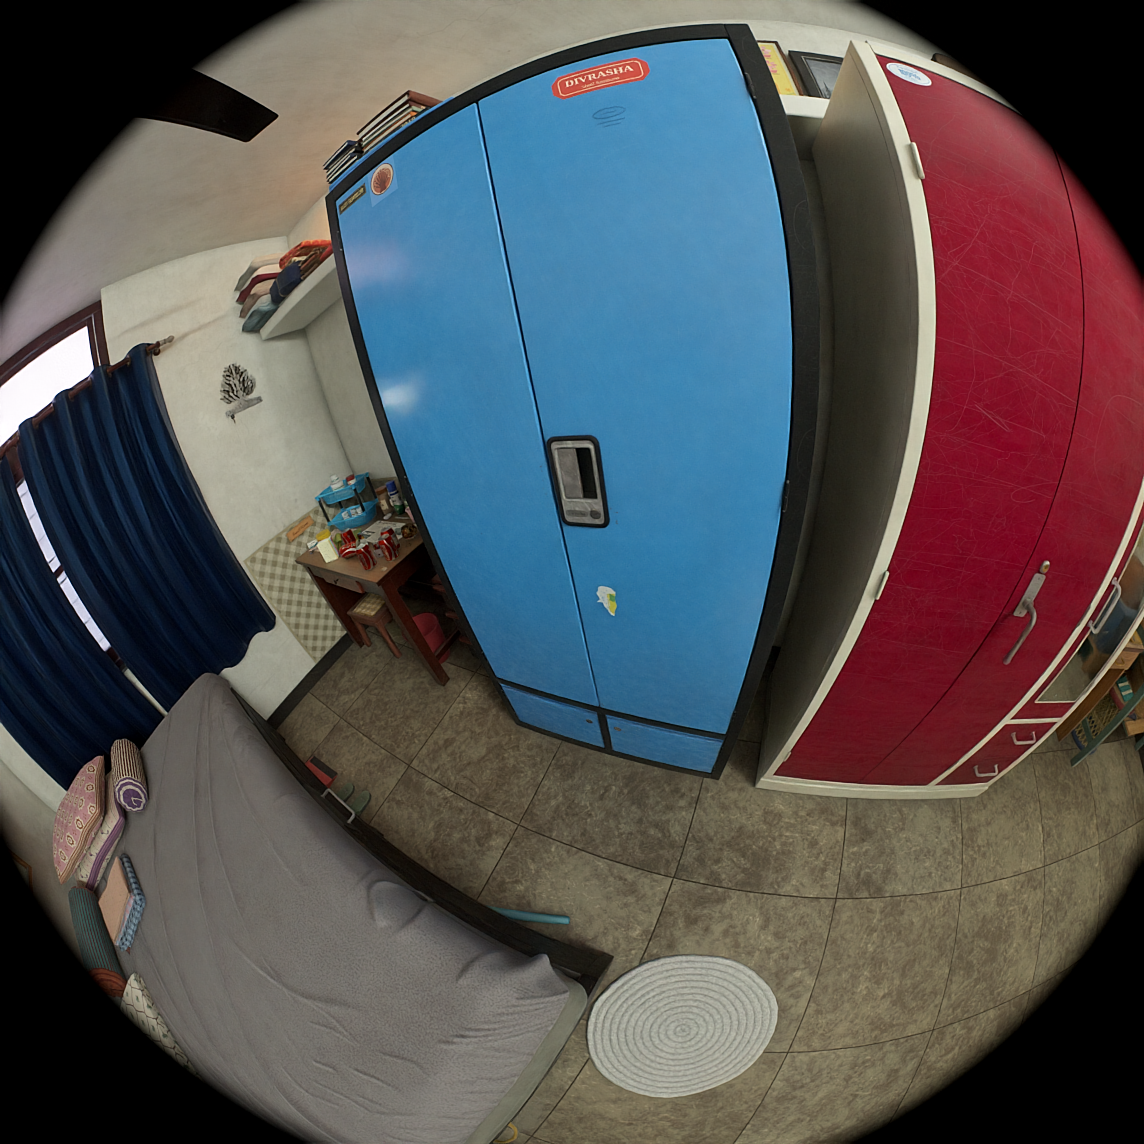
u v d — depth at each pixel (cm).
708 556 62.8
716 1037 36.8
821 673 70.6
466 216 38.3
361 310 55.7
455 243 42.1
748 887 80.8
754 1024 37.3
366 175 33.3
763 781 104.7
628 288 40.3
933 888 49.2
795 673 97.2
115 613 64.6
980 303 17.4
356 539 165.4
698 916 76.9
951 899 40.9
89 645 50.1
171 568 92.4
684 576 67.7
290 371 142.2
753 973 53.7
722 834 99.5
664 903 83.3
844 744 78.6
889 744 71.3
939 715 58.1
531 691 123.6
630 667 92.0
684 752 111.1
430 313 52.4
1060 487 20.8
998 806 55.8
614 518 66.1
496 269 43.9
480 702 165.8
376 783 131.3
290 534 164.4
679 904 81.9
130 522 73.4
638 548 68.1
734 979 53.9
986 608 40.0
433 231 41.2
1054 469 20.6
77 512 44.3
